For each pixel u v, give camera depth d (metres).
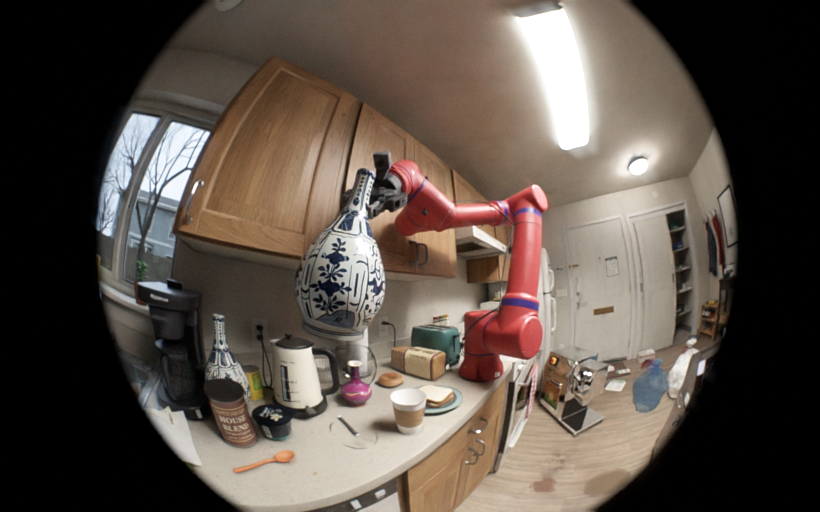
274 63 0.403
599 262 1.975
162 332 0.130
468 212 0.787
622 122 0.809
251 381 0.347
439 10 0.473
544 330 1.651
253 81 0.354
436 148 1.545
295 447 0.210
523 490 0.336
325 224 0.571
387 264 0.713
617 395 0.797
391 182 0.417
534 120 1.127
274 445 0.186
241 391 0.212
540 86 0.830
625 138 0.948
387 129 0.858
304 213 0.510
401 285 1.207
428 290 1.400
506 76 0.824
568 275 2.257
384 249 0.725
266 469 0.103
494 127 1.266
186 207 0.219
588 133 1.087
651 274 1.346
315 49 0.616
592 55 0.448
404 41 0.659
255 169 0.395
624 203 1.761
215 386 0.177
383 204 0.350
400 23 0.550
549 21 0.353
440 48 0.700
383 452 0.262
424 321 1.306
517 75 0.798
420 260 0.861
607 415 0.637
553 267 2.443
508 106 1.051
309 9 0.362
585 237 2.174
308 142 0.532
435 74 0.872
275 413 0.261
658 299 1.175
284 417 0.260
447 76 0.882
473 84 0.922
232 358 0.299
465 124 1.266
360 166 0.690
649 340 1.118
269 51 0.514
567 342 2.043
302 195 0.508
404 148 0.931
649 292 1.321
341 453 0.236
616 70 0.434
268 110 0.417
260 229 0.398
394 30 0.589
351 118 0.709
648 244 1.441
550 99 0.902
